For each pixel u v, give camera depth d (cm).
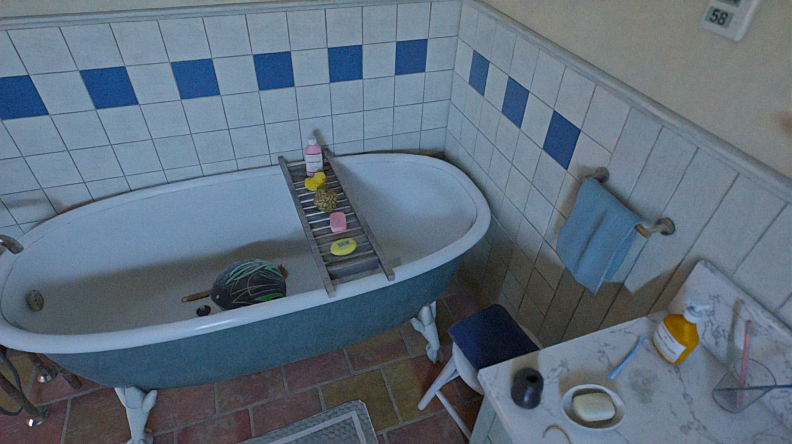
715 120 89.4
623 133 110.1
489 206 181.4
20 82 139.0
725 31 82.4
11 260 141.2
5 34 130.4
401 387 178.6
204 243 189.1
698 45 89.6
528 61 139.3
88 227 161.6
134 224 171.2
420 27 172.0
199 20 145.1
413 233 209.7
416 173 195.0
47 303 150.8
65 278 160.0
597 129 117.9
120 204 165.1
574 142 127.1
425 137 205.9
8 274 138.0
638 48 102.8
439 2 168.4
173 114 160.9
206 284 191.9
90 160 161.1
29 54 135.3
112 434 161.0
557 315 151.9
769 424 85.2
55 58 138.2
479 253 198.6
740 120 84.9
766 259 84.3
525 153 150.6
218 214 184.4
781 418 85.3
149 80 151.2
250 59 158.1
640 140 105.8
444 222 196.0
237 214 187.6
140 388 147.6
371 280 138.8
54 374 176.6
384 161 192.9
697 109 92.5
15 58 134.7
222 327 126.6
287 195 190.6
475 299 214.0
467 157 191.0
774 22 76.6
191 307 182.9
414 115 196.3
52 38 134.8
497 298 190.9
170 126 163.2
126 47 142.9
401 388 178.2
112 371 136.3
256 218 191.9
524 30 135.8
